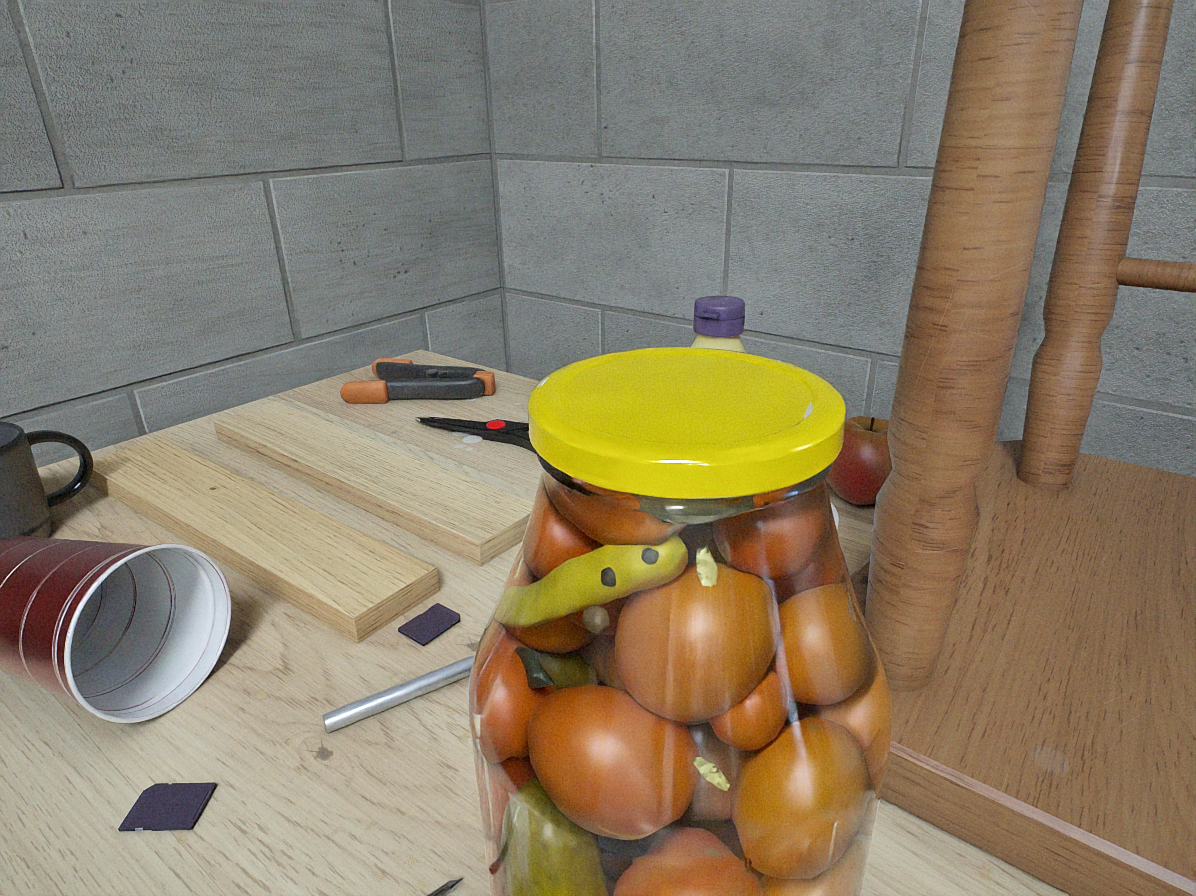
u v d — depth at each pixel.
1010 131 0.245
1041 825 0.287
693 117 0.912
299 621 0.456
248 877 0.305
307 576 0.466
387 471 0.598
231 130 0.829
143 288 0.799
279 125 0.869
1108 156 0.463
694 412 0.190
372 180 0.982
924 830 0.319
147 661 0.419
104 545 0.386
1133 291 0.701
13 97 0.676
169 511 0.544
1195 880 0.262
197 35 0.780
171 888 0.301
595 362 0.226
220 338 0.877
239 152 0.842
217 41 0.796
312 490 0.612
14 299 0.713
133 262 0.785
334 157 0.933
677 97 0.916
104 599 0.447
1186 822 0.283
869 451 0.535
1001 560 0.444
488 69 1.085
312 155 0.910
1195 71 0.623
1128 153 0.460
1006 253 0.260
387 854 0.313
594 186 1.037
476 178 1.119
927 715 0.333
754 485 0.169
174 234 0.810
